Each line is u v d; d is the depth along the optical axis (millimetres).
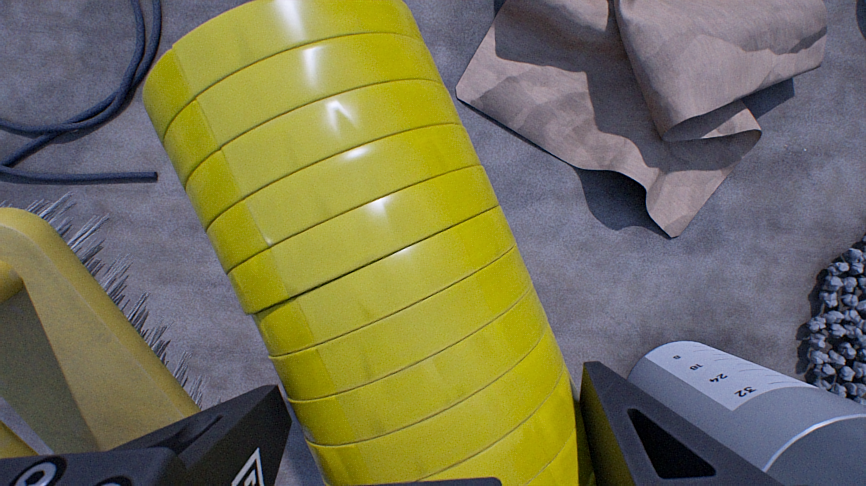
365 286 99
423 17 338
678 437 97
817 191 349
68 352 161
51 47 335
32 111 338
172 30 336
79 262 152
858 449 259
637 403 106
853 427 256
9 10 334
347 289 99
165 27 336
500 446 103
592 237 349
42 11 334
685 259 351
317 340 102
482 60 333
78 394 173
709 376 280
